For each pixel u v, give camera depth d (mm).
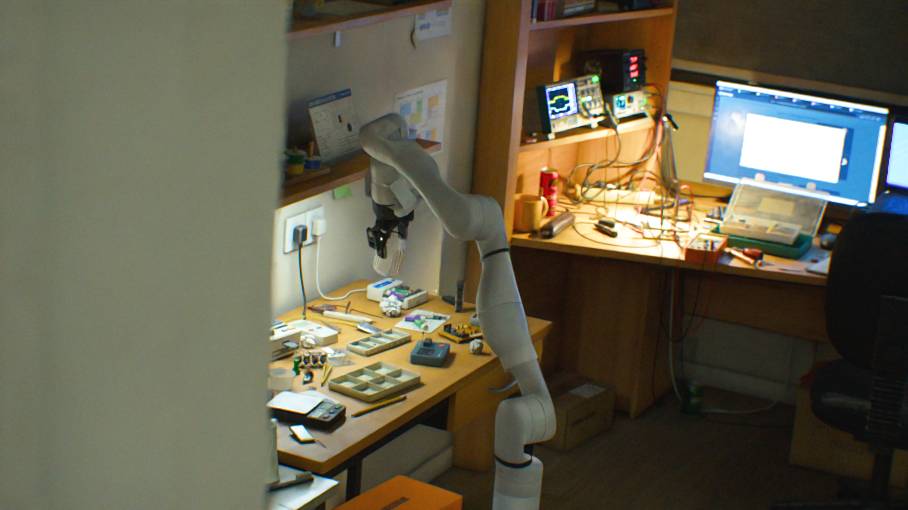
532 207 5223
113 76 854
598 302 5913
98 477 906
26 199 791
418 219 4914
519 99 5074
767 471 5543
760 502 5306
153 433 944
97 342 884
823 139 5463
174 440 964
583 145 5816
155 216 909
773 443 5776
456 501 4502
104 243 874
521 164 5429
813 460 5581
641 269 5814
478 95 5108
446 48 4867
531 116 5242
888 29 5672
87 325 874
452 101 4964
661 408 6016
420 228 4936
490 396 4147
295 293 4382
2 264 784
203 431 989
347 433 3608
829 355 6043
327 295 4474
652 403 6042
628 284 5848
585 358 5980
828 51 5780
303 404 3675
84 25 826
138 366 920
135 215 893
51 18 804
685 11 5981
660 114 5572
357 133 4271
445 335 4215
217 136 946
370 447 3671
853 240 4577
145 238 904
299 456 3478
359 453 3631
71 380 870
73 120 833
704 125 6078
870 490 4998
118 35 851
